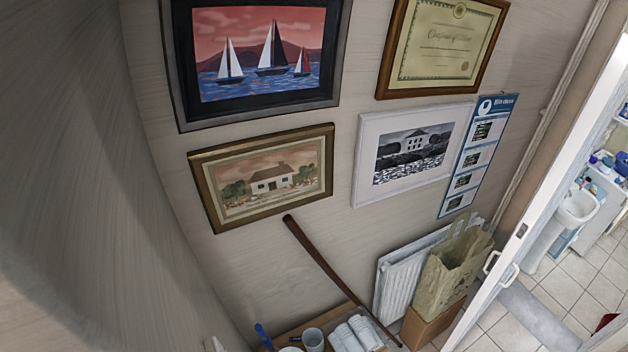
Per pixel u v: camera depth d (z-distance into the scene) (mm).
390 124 789
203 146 444
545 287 2472
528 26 964
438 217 1367
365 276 1213
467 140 1136
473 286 2242
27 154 64
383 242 1157
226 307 694
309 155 648
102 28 171
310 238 829
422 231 1344
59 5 87
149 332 170
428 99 856
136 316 157
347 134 716
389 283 1195
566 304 2394
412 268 1255
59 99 98
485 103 1072
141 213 253
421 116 861
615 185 2520
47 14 75
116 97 218
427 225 1344
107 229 152
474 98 1014
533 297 2340
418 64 728
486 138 1232
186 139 409
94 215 134
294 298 929
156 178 367
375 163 839
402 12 589
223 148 466
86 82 140
